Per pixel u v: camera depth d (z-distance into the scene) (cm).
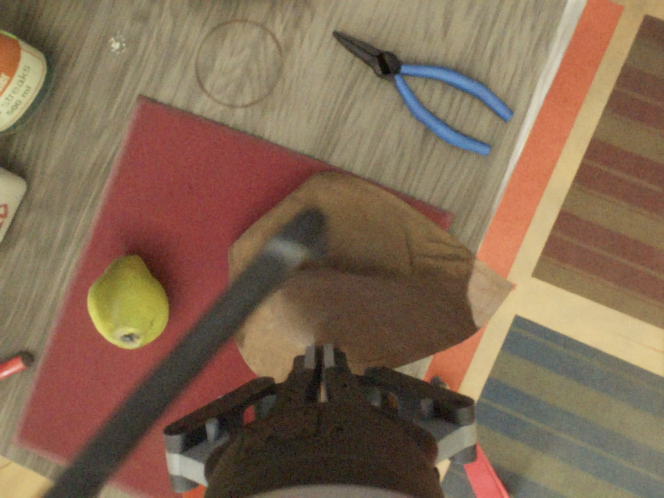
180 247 46.3
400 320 35.9
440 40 44.6
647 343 114.0
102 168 47.4
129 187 46.8
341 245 44.7
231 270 43.3
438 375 114.6
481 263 43.6
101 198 47.1
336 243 44.7
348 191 44.3
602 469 114.5
